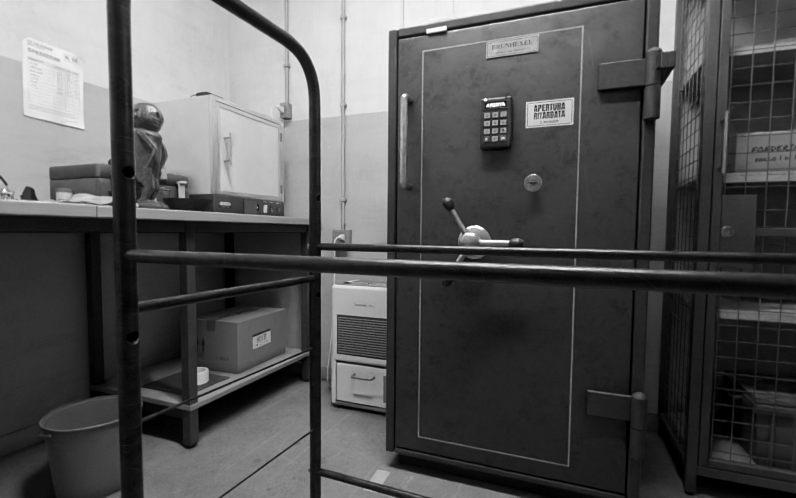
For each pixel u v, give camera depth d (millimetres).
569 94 1196
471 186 1311
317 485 1081
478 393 1336
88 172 1441
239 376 1898
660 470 1473
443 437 1387
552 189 1225
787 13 1522
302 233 2263
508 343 1294
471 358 1339
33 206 1053
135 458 628
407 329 1415
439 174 1347
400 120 1323
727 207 1260
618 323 1179
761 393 1263
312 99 1022
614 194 1167
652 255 759
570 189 1207
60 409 1378
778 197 1558
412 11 2064
